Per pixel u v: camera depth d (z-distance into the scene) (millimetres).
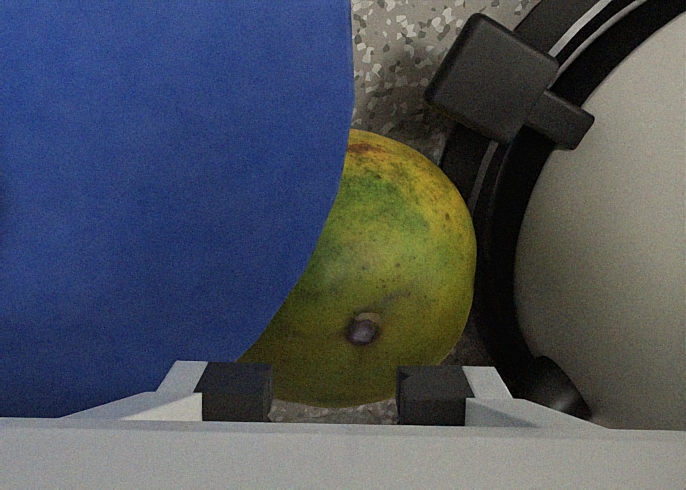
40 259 149
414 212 216
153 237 154
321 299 207
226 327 169
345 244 208
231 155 150
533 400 250
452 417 115
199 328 167
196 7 135
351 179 214
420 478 69
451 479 69
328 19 143
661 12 238
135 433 77
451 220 225
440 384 120
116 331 162
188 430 78
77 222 148
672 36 229
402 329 216
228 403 116
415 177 222
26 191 142
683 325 199
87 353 162
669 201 207
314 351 216
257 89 146
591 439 77
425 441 76
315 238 165
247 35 140
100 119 140
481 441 76
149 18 134
